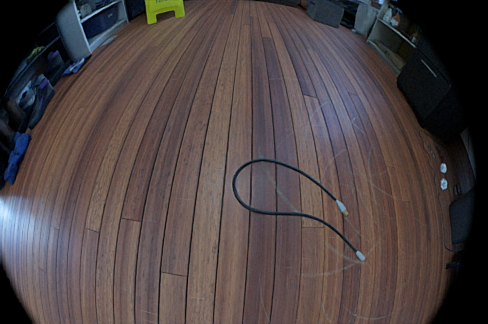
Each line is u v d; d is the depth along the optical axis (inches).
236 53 24.60
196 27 30.22
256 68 22.89
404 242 13.83
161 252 13.43
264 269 13.24
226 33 28.46
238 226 14.53
